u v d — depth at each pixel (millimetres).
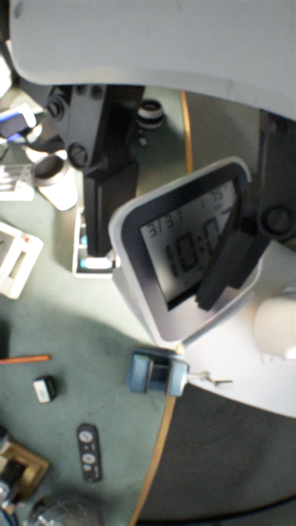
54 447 255
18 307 352
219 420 838
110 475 226
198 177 77
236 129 847
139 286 79
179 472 734
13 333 336
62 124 72
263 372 333
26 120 472
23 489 207
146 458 235
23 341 330
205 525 430
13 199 433
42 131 473
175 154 428
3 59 494
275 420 753
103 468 233
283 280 396
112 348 314
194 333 95
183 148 432
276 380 318
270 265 413
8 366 316
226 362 357
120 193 85
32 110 507
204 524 437
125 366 301
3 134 484
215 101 742
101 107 55
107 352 312
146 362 258
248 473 628
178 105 488
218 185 81
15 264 357
